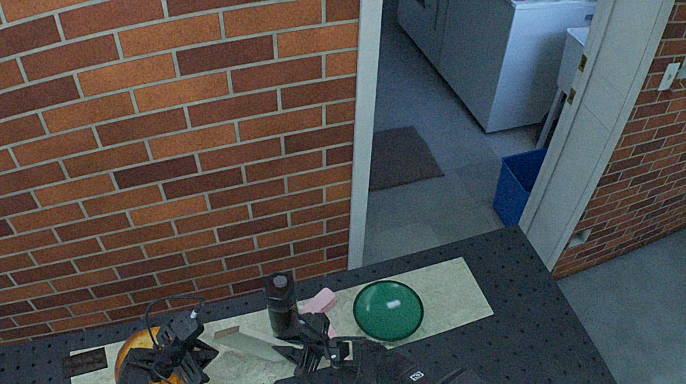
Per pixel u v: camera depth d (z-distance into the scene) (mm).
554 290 1367
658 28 1296
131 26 874
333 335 1229
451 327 1289
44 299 1318
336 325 1289
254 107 1102
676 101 1622
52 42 834
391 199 2704
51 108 928
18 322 1353
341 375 1195
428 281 1388
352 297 1349
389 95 3341
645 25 1331
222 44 968
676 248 2485
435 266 1423
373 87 1151
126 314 1485
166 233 1291
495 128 3053
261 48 1003
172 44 931
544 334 1271
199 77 1003
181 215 1262
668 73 1478
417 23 3618
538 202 2129
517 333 1275
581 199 1855
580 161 1811
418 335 1273
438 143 3023
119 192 1143
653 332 2129
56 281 1282
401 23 3926
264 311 1311
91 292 1361
